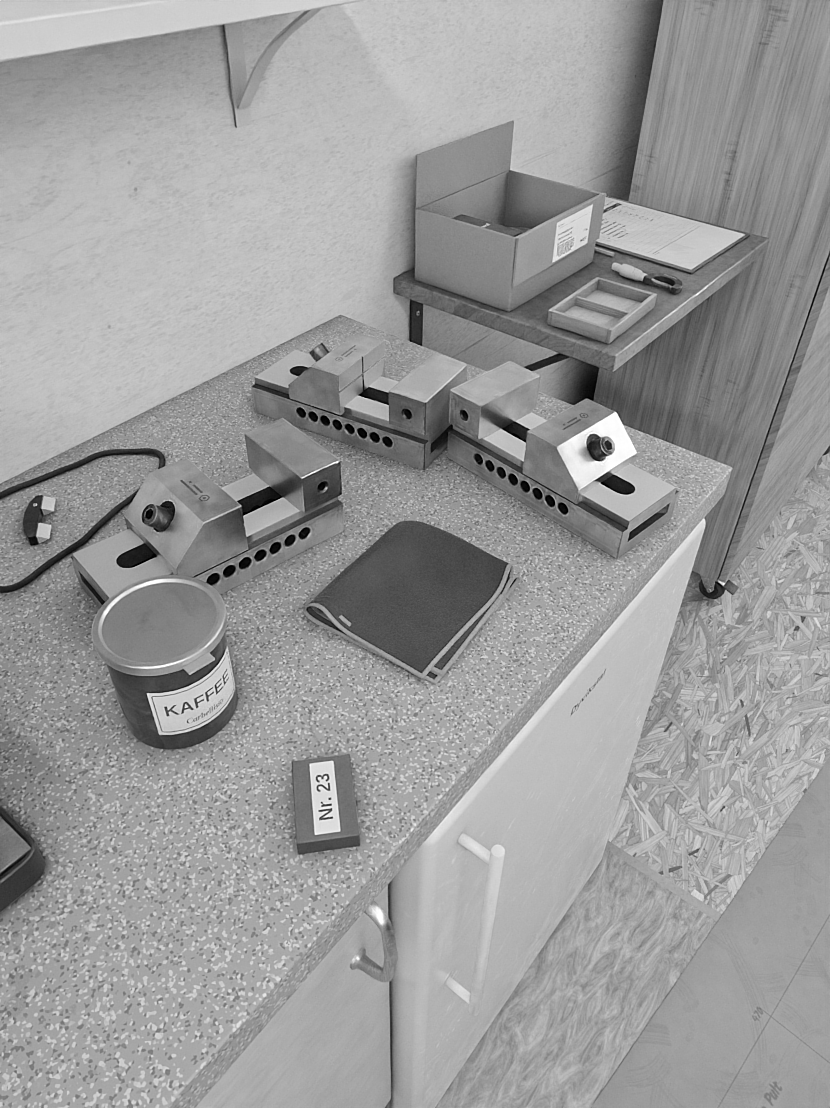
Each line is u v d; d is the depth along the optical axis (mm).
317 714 697
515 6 1287
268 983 535
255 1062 676
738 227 1571
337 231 1185
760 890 1528
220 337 1095
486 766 700
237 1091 671
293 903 575
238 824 619
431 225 1241
